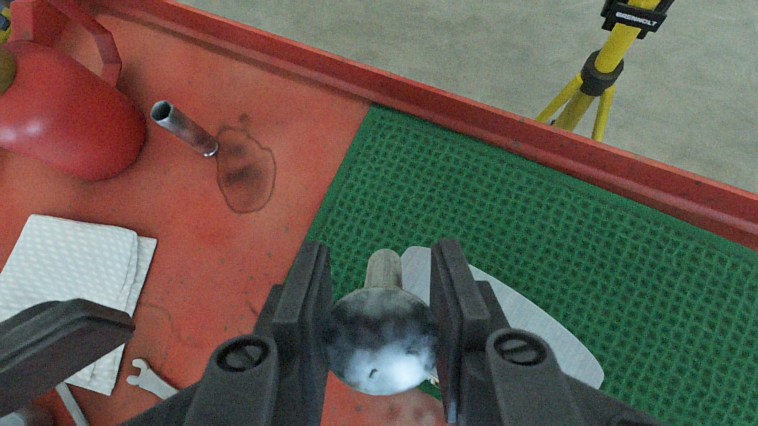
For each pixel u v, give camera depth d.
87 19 0.342
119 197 0.356
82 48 0.401
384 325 0.095
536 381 0.070
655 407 0.263
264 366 0.074
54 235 0.335
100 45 0.367
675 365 0.267
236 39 0.365
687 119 1.161
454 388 0.091
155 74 0.382
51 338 0.096
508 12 1.317
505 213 0.305
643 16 0.520
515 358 0.076
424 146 0.326
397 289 0.095
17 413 0.298
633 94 1.199
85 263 0.335
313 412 0.093
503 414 0.064
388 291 0.094
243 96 0.363
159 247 0.340
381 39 1.357
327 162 0.337
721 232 0.285
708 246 0.281
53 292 0.332
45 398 0.323
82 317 0.100
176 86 0.375
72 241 0.337
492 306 0.100
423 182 0.319
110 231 0.341
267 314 0.098
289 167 0.341
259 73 0.366
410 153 0.326
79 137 0.308
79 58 0.398
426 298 0.188
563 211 0.300
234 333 0.315
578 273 0.288
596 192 0.300
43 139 0.291
